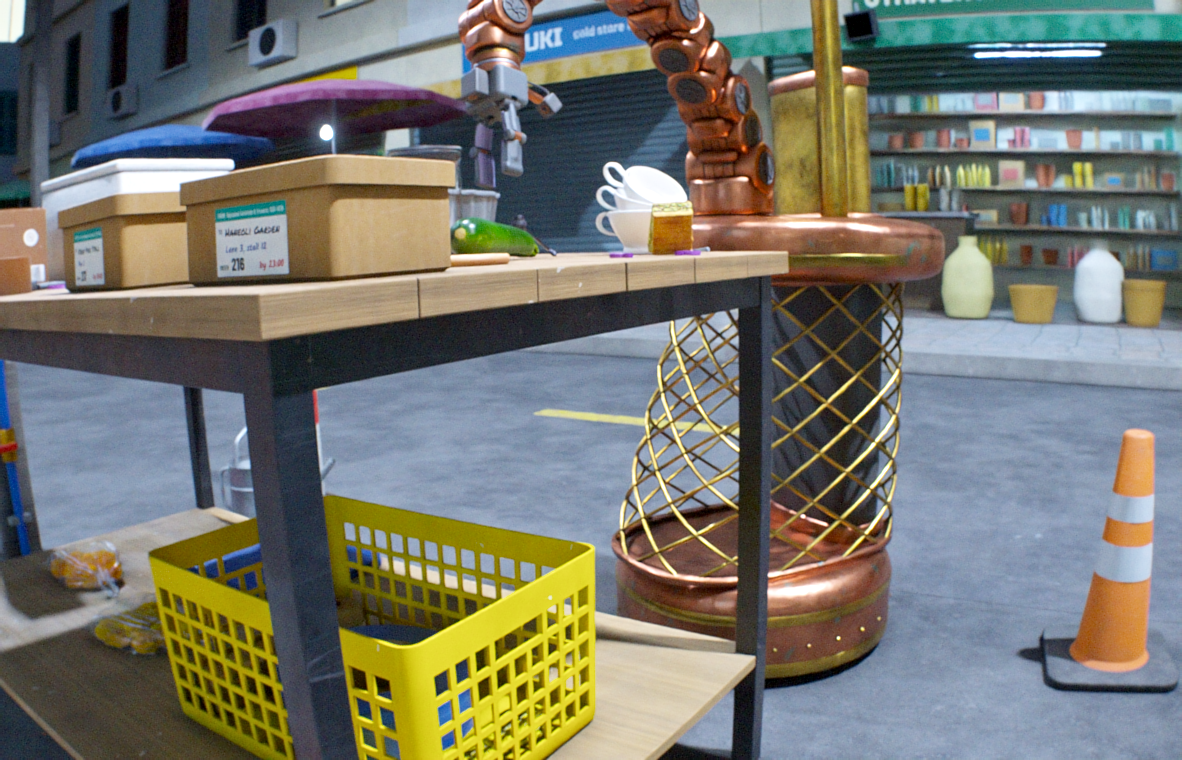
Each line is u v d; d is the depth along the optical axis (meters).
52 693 1.093
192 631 1.003
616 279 0.856
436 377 5.476
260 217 0.652
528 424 3.997
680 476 3.053
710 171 1.634
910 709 1.428
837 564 1.615
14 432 1.895
